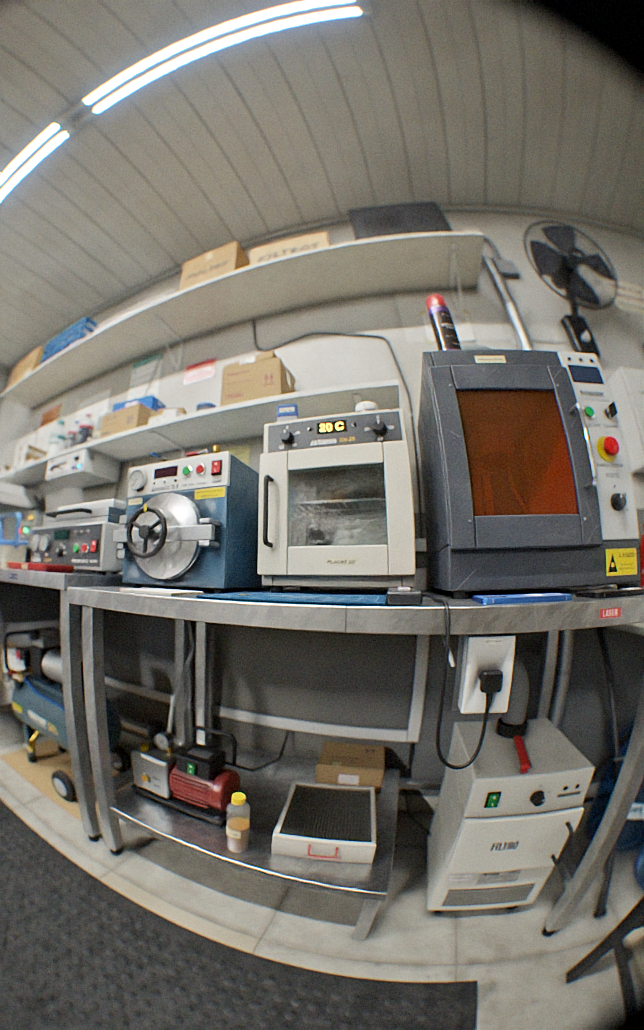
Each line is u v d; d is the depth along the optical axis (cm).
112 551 91.6
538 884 30.0
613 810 23.8
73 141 65.3
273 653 117.1
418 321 105.6
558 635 77.2
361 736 99.5
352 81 42.5
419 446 95.8
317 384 120.8
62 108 45.6
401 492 67.4
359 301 116.4
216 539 77.2
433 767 88.3
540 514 46.6
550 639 72.2
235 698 121.0
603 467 41.9
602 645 59.2
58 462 143.6
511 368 49.6
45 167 74.8
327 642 109.8
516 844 35.3
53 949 27.5
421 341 104.9
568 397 44.1
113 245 137.9
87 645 72.9
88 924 38.3
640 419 57.2
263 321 134.3
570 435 44.0
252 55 34.3
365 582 71.7
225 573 75.8
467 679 40.0
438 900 39.5
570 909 18.7
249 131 73.9
